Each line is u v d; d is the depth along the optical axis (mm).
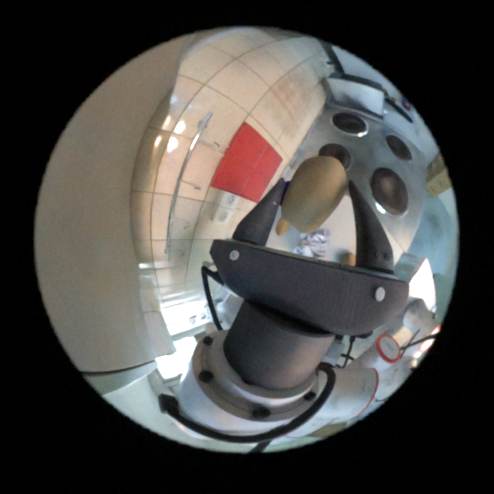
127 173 91
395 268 343
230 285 51
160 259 315
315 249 339
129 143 51
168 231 253
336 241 293
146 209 195
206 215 336
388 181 108
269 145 225
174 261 366
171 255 340
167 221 259
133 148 72
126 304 87
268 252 50
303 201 79
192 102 85
